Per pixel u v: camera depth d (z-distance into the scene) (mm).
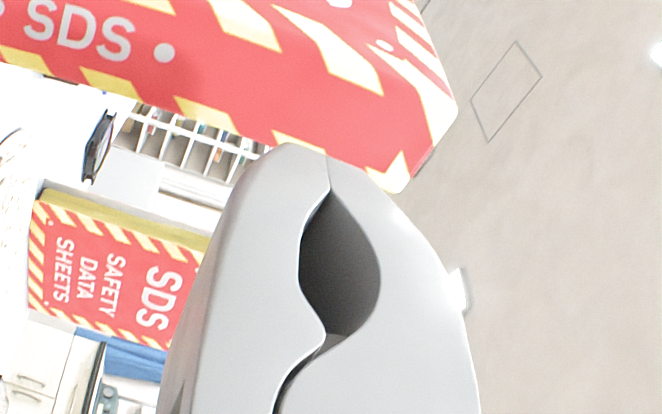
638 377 1761
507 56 3282
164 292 767
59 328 2906
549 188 2561
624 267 1974
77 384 2156
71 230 658
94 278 732
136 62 176
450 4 4502
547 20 2919
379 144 216
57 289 743
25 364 2077
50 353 2185
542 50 2903
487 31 3651
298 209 123
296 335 98
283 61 183
